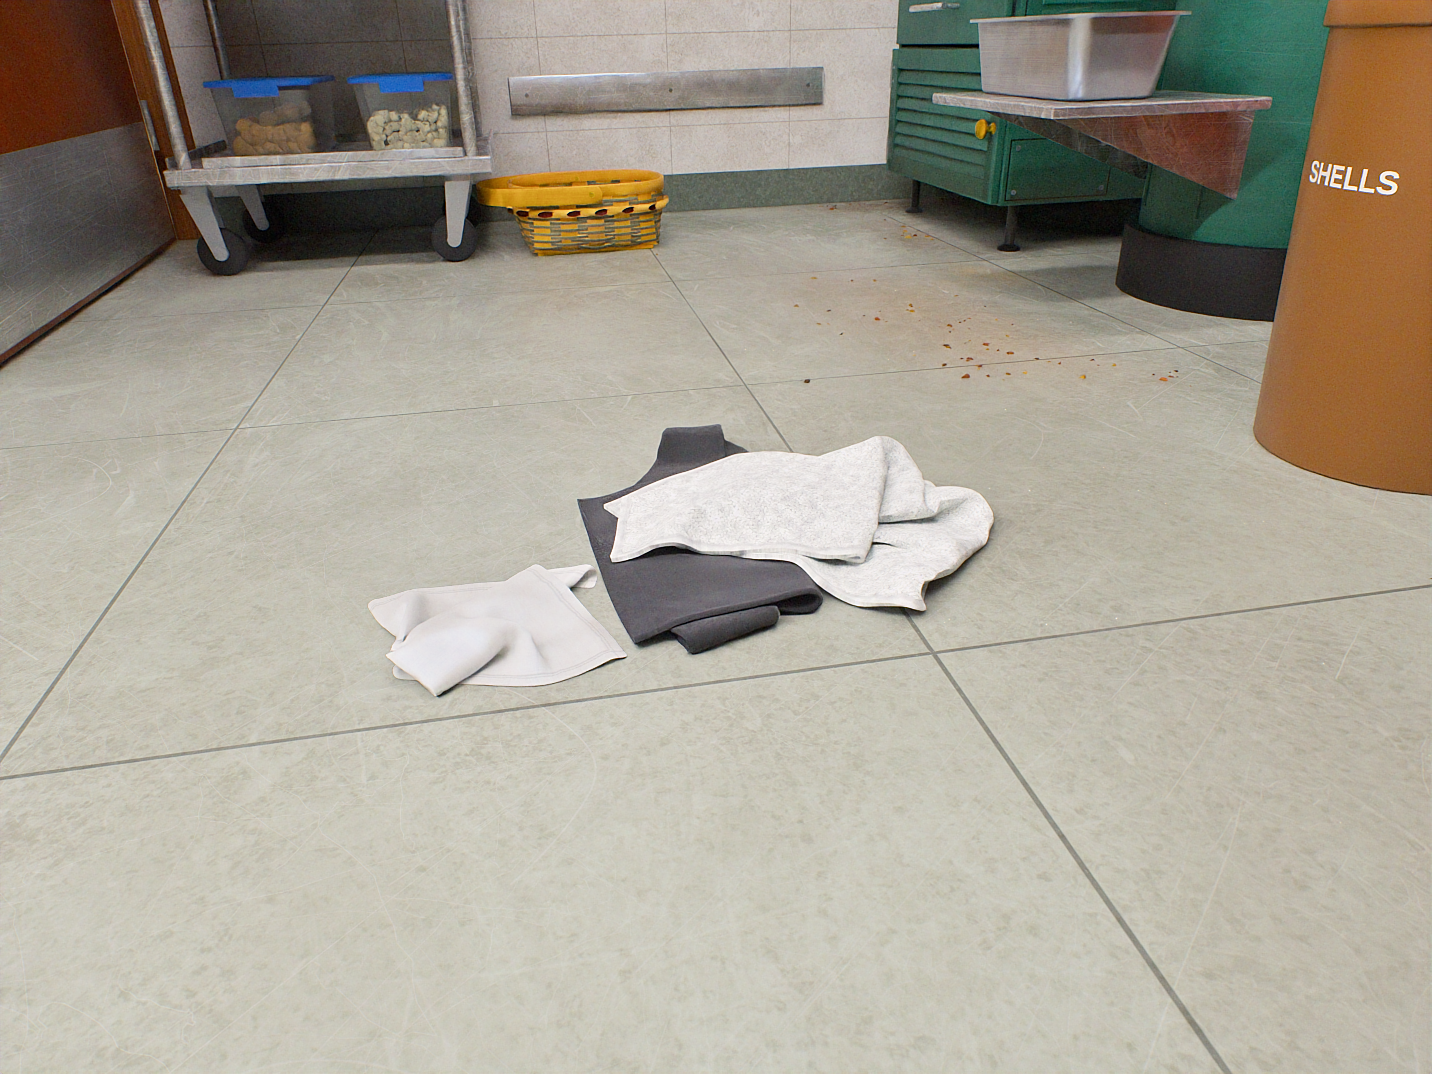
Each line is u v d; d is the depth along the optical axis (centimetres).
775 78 230.4
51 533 86.3
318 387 122.0
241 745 59.2
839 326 141.5
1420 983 42.5
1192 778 54.4
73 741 59.9
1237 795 53.1
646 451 100.1
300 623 71.6
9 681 65.9
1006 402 110.6
